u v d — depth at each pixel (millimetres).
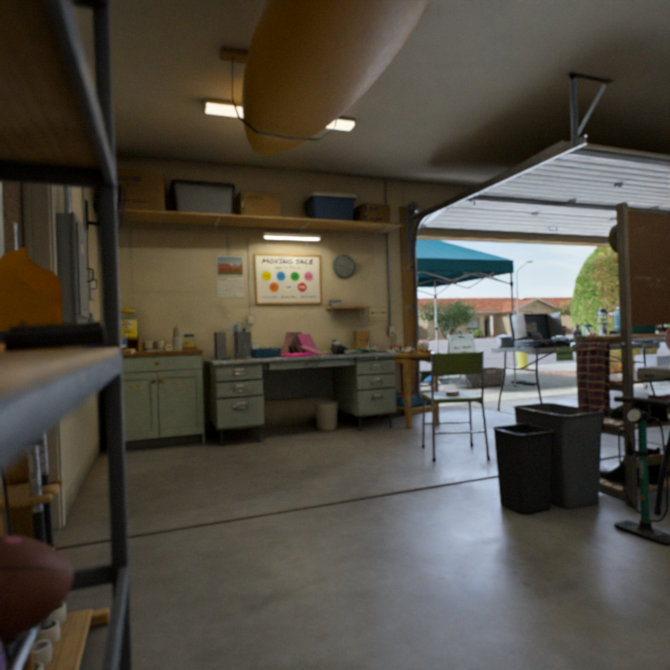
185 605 1732
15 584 691
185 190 4471
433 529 2320
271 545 2204
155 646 1506
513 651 1425
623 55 3192
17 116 723
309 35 2105
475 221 5595
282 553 2119
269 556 2095
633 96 3772
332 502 2746
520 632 1513
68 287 2652
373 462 3555
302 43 2161
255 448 4131
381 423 5070
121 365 963
